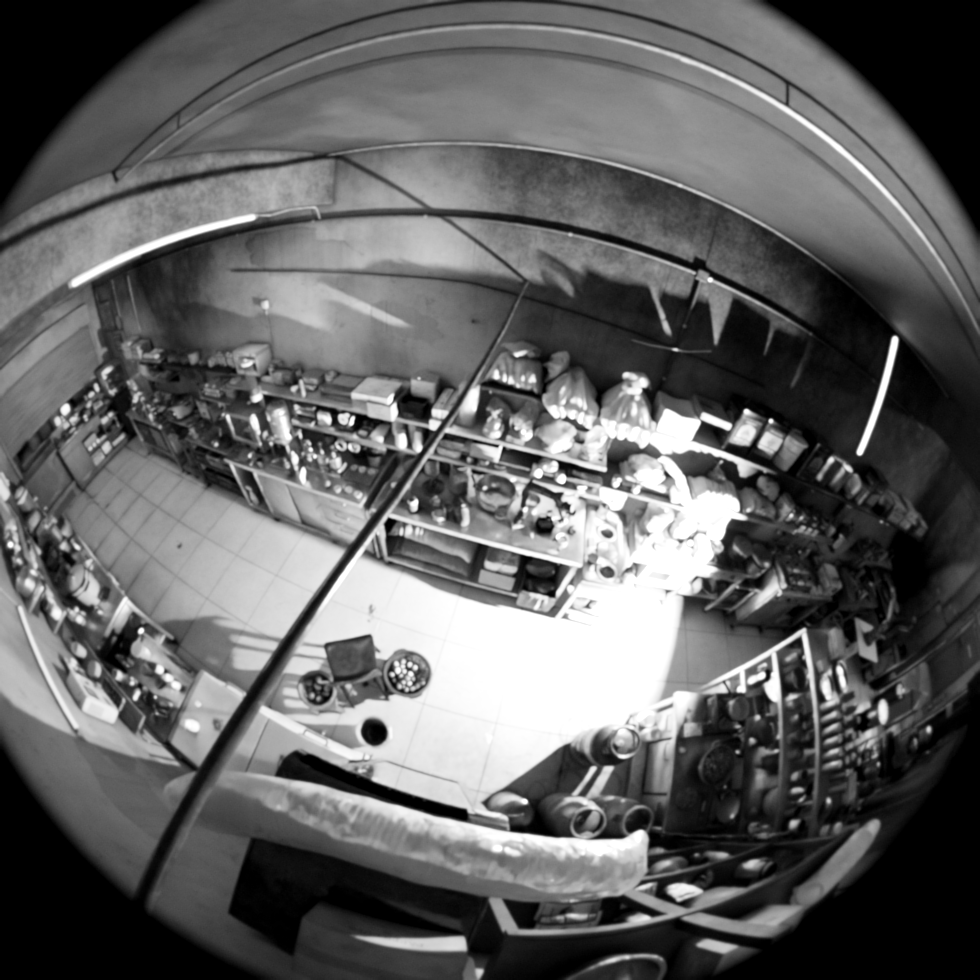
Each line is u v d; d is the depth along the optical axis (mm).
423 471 2970
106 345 3178
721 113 320
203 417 3195
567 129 853
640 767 1825
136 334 2874
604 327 1959
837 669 1059
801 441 1725
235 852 463
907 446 1419
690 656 2686
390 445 2594
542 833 1469
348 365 2613
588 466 2270
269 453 2935
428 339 2313
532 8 146
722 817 938
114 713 707
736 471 2340
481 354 2307
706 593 2888
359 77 424
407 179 1550
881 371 1263
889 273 440
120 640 1704
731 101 246
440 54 340
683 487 2594
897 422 1382
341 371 2669
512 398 2486
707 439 2013
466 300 2062
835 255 784
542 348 2169
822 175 288
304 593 2830
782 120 198
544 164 1359
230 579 2750
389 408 2282
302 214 1769
